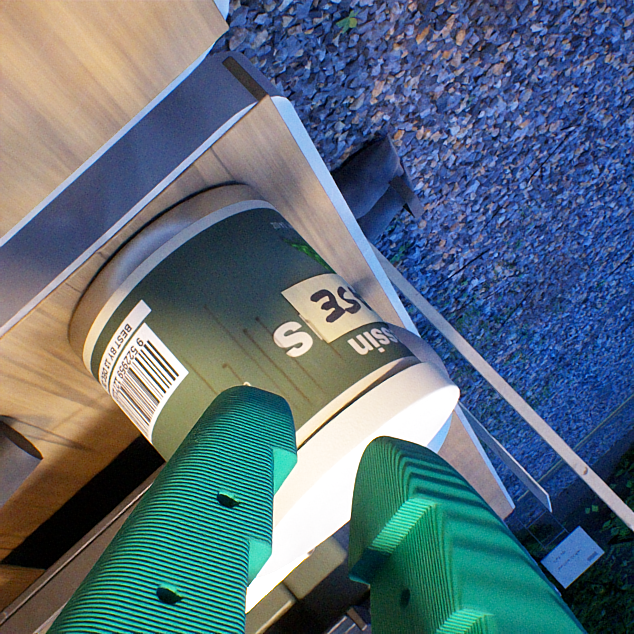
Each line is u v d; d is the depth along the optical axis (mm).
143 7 342
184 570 86
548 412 8005
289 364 417
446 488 105
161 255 431
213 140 427
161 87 378
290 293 429
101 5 329
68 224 427
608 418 10828
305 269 440
